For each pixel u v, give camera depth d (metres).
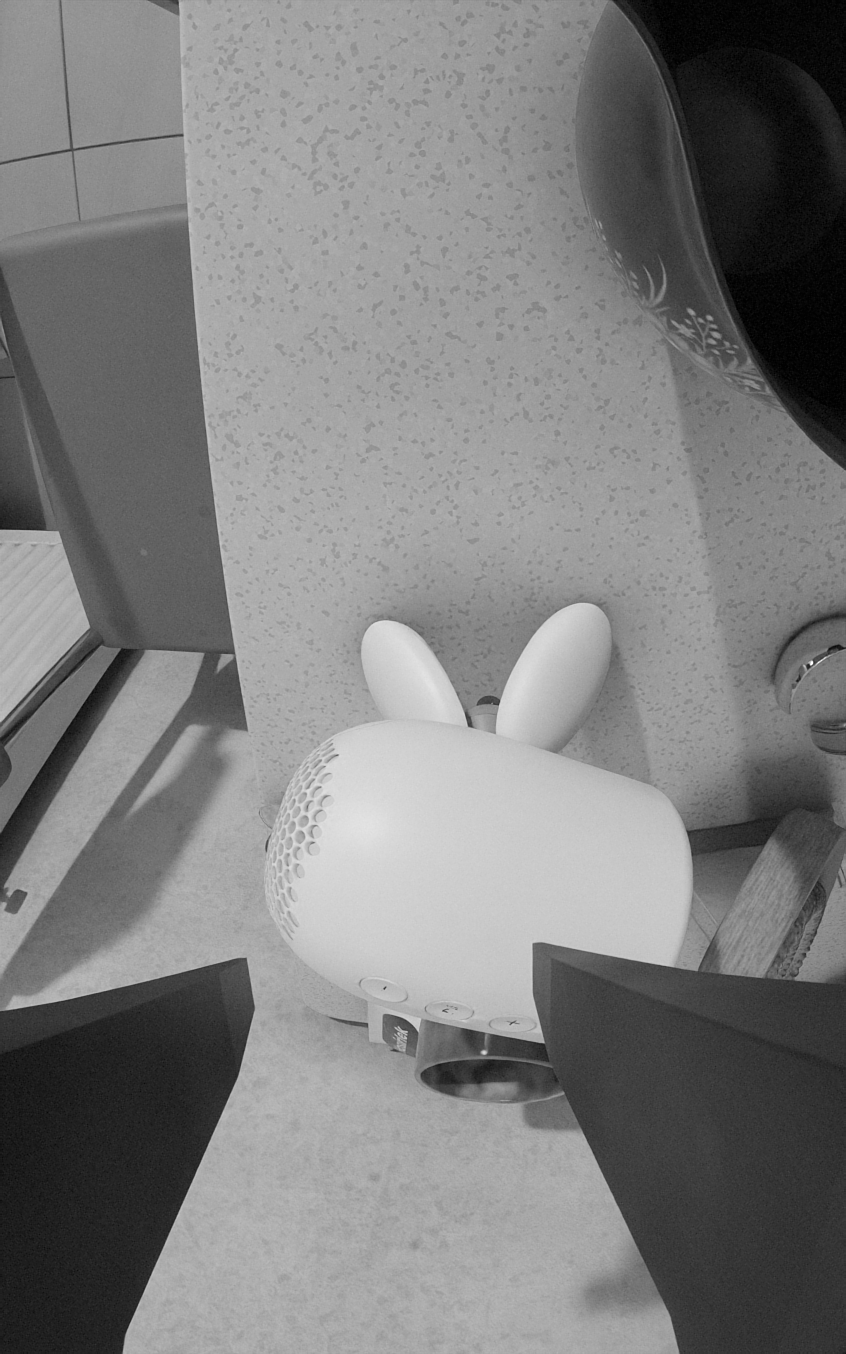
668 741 0.263
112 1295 0.050
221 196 0.151
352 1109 0.456
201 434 0.468
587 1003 0.075
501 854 0.141
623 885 0.146
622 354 0.170
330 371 0.183
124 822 0.654
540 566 0.218
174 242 0.376
